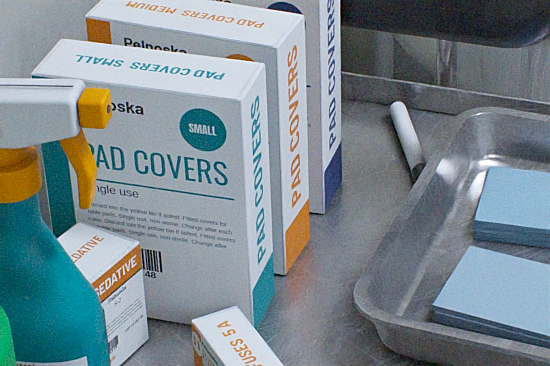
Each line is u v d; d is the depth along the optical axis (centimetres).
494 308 95.1
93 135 91.8
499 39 102.3
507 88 134.7
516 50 132.6
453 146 107.7
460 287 96.9
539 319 94.0
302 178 101.2
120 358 94.4
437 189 104.9
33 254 82.7
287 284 101.0
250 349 89.2
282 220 99.3
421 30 104.0
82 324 84.6
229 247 93.3
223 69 90.2
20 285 83.3
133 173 92.4
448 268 101.3
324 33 100.5
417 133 116.1
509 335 93.9
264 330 97.1
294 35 94.7
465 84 137.8
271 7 99.8
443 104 118.0
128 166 92.3
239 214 91.7
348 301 99.3
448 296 96.2
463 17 102.3
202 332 90.7
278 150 96.4
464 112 110.7
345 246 104.3
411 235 100.5
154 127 90.1
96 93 78.1
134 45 96.4
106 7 97.3
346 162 113.0
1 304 84.0
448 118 117.7
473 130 110.6
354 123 117.6
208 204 92.0
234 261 93.8
